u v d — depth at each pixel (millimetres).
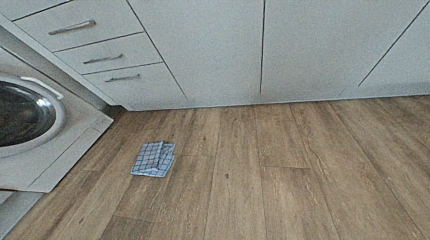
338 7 401
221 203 527
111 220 563
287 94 791
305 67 574
